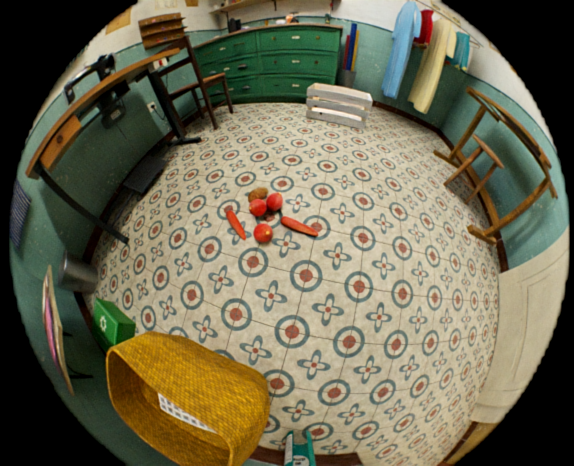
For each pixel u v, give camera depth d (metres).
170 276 0.513
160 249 0.566
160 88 0.490
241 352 0.404
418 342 0.377
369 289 0.486
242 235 0.563
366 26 0.442
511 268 0.314
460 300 0.418
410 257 0.529
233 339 0.423
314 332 0.434
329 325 0.442
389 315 0.440
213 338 0.421
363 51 0.766
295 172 0.736
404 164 0.802
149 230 0.614
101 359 0.195
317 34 0.520
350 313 0.455
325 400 0.321
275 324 0.448
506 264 0.372
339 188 0.686
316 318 0.454
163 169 0.840
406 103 1.137
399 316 0.434
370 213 0.624
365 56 0.817
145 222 0.638
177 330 0.422
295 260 0.542
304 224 0.572
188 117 1.134
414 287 0.474
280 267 0.532
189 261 0.542
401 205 0.646
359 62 0.915
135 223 0.640
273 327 0.445
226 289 0.498
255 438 0.148
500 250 0.454
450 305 0.417
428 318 0.412
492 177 0.513
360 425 0.247
